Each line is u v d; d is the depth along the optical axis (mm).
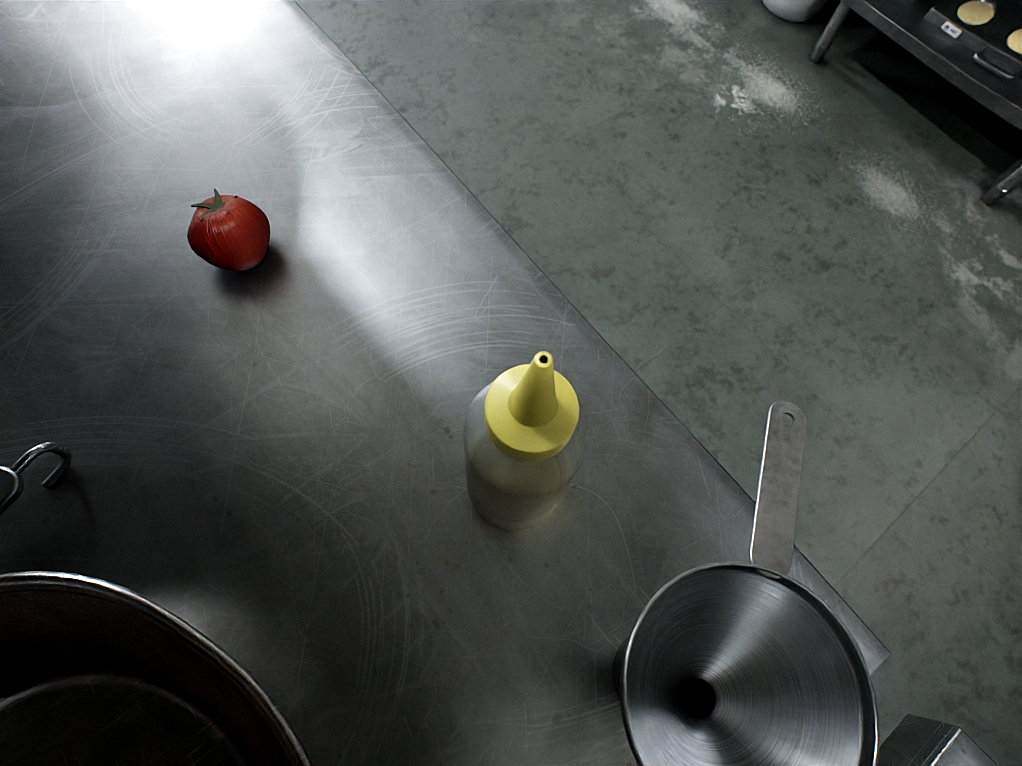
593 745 343
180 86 503
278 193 468
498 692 350
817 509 1283
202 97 500
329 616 360
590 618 368
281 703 342
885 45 1830
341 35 1709
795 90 1733
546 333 438
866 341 1441
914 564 1251
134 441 392
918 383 1408
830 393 1385
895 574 1241
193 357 415
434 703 346
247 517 378
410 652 355
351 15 1741
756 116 1685
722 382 1380
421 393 415
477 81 1672
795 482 271
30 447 386
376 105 506
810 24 1845
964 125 1725
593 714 349
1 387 399
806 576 384
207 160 476
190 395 405
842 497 1296
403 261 453
